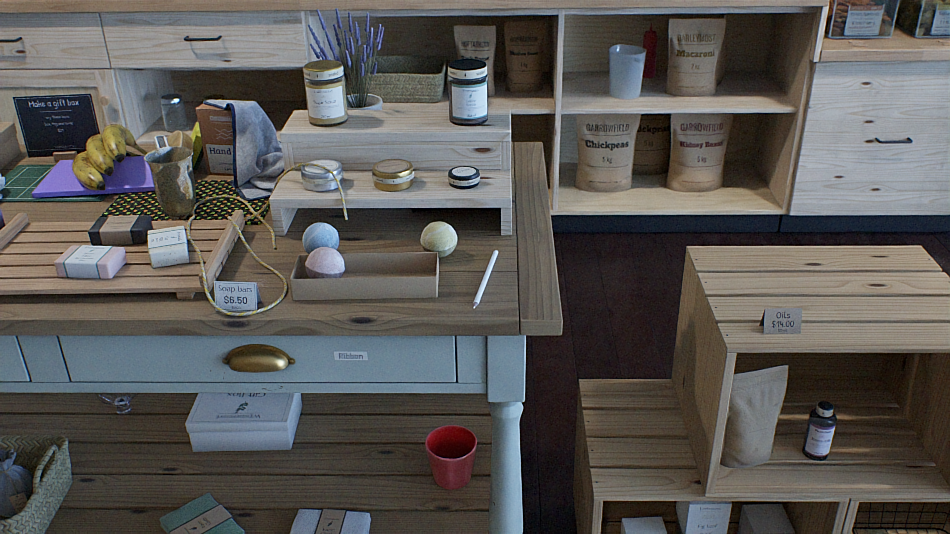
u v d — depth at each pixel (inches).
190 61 116.55
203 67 116.96
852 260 65.99
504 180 58.86
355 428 78.04
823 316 59.22
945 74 115.34
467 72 58.26
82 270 51.53
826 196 124.22
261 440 75.04
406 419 79.05
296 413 78.19
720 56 126.16
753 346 56.21
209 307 50.37
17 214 58.00
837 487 62.51
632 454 66.39
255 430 74.39
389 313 49.55
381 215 60.77
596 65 135.24
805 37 116.67
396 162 58.56
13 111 120.82
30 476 68.79
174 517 67.57
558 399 95.92
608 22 132.00
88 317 49.60
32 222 60.52
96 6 112.09
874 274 64.10
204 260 53.59
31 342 51.60
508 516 57.48
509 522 57.71
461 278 52.93
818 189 123.72
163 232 54.58
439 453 72.74
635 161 136.62
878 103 117.44
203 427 74.15
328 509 68.09
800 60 118.63
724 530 69.58
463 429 72.06
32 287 50.97
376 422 78.73
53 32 115.03
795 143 121.27
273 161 65.58
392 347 51.21
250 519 68.56
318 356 51.63
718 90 126.67
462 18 132.15
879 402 70.90
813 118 118.65
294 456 74.90
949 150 120.49
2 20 114.39
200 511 68.09
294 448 75.80
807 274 64.22
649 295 114.93
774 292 62.05
